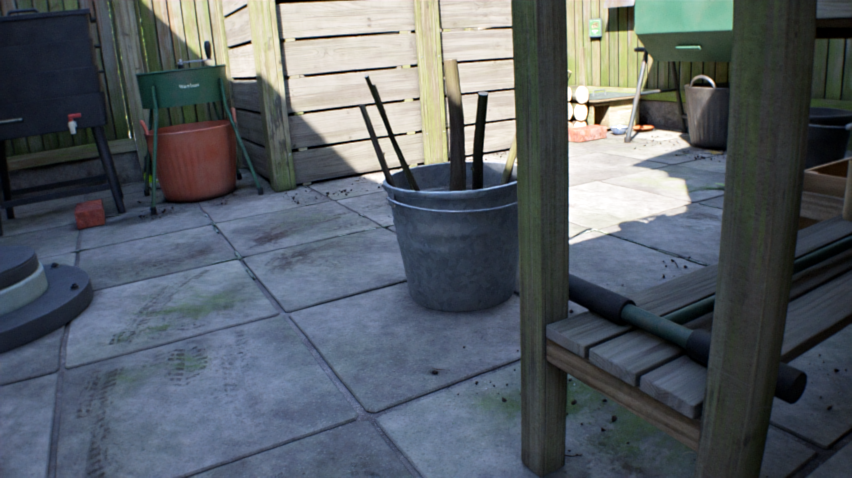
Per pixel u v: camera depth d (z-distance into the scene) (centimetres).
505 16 285.5
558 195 63.2
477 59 283.6
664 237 158.3
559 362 65.7
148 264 167.6
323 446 82.5
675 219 173.1
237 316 128.3
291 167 248.6
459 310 122.9
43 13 202.5
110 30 280.1
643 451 76.2
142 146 296.5
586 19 390.5
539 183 61.8
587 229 170.2
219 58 309.4
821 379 87.2
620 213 183.2
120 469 78.9
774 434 76.2
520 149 63.4
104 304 139.6
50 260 177.6
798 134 38.7
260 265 159.6
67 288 137.9
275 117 240.5
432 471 76.1
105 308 137.0
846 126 183.8
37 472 78.3
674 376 53.3
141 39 288.1
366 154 266.8
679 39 269.7
